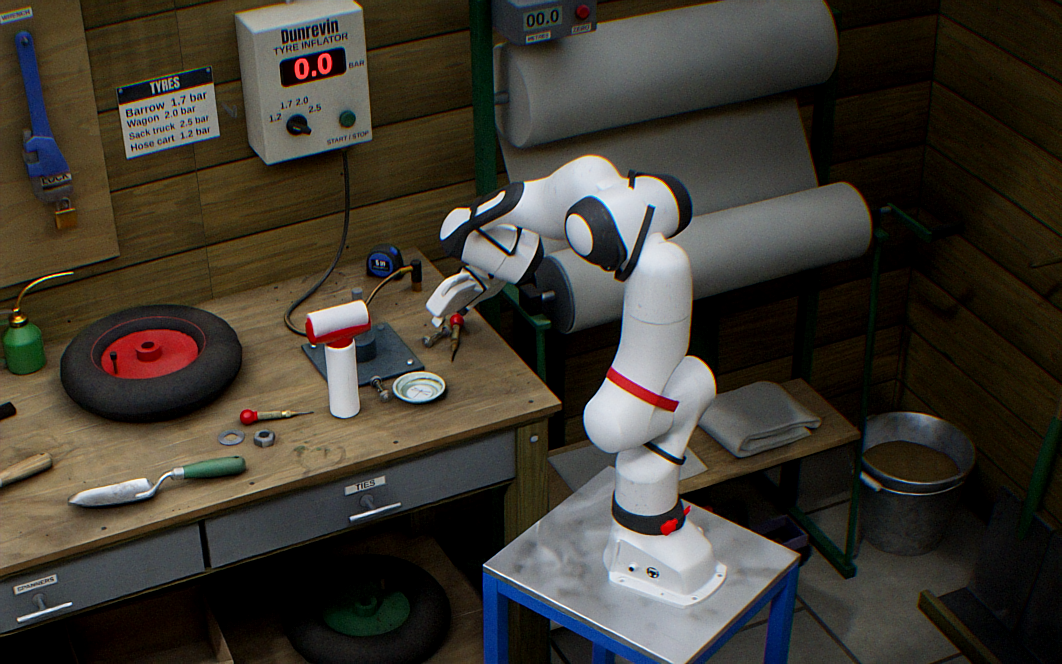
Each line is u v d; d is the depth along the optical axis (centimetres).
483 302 358.6
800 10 333.5
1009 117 362.1
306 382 329.4
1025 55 349.4
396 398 322.7
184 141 331.6
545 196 281.4
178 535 308.8
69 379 325.9
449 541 420.1
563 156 345.9
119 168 330.9
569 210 268.8
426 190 358.0
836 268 410.1
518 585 308.8
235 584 397.1
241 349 331.6
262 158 330.4
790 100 357.2
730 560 307.8
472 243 302.4
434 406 319.7
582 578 307.8
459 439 314.1
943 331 413.4
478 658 371.4
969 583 399.7
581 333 395.3
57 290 342.5
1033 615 380.5
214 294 355.8
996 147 370.1
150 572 311.7
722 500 435.9
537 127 325.1
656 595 301.3
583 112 326.2
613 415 280.1
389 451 310.5
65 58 311.1
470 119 350.8
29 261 334.3
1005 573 388.4
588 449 386.0
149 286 349.3
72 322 348.2
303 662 375.6
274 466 310.3
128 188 334.4
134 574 310.7
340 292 353.2
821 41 334.7
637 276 268.4
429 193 358.5
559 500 373.8
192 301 355.0
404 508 323.3
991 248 384.4
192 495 306.1
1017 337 385.6
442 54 339.3
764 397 387.8
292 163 343.3
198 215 343.2
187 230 344.5
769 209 343.4
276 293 355.2
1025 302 378.6
